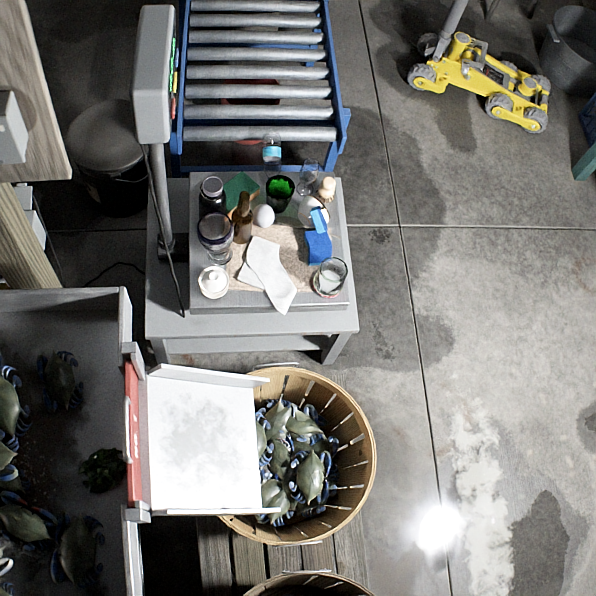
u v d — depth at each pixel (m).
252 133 1.924
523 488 2.167
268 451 1.597
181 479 1.216
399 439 2.166
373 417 2.182
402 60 2.886
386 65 2.853
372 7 3.012
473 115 2.822
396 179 2.595
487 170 2.704
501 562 2.045
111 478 1.132
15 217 1.185
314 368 2.216
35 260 1.350
